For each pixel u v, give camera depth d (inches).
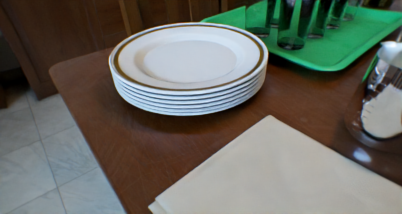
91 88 17.11
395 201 9.66
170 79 14.79
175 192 10.21
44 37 61.19
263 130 13.04
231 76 13.98
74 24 64.03
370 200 9.68
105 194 44.32
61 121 60.86
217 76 14.91
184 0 80.43
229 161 11.46
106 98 16.10
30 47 60.42
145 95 13.47
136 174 11.24
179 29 20.00
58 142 55.08
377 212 9.30
